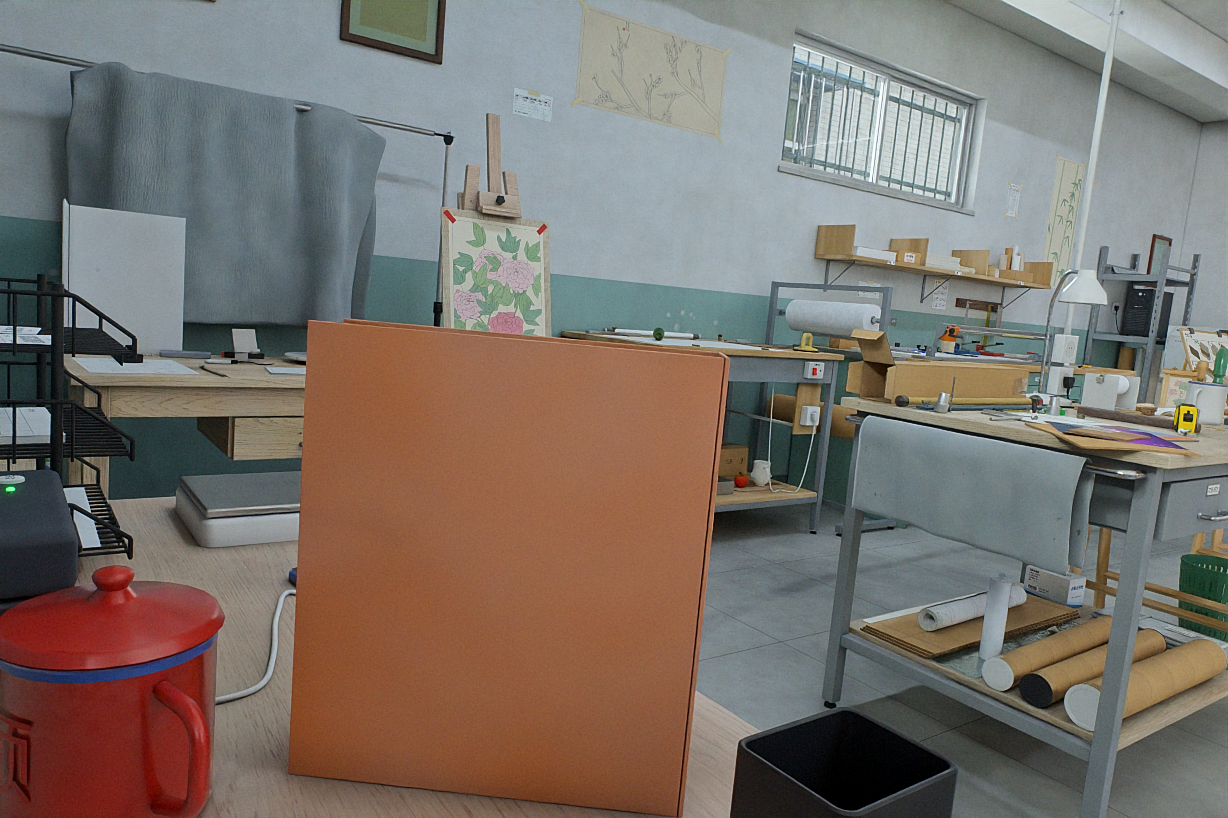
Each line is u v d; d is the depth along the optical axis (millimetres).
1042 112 5921
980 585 3461
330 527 428
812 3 4519
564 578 425
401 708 438
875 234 5092
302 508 428
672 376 411
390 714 438
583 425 416
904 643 2120
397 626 432
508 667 432
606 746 435
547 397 415
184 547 785
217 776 438
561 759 437
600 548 423
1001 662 1914
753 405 4711
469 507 423
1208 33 5237
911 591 3303
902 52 4989
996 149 5672
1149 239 7116
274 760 457
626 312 4117
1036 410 2205
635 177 4031
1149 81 6345
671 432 414
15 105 2648
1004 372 2388
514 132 3637
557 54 3699
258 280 2955
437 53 3373
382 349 416
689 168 4209
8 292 614
